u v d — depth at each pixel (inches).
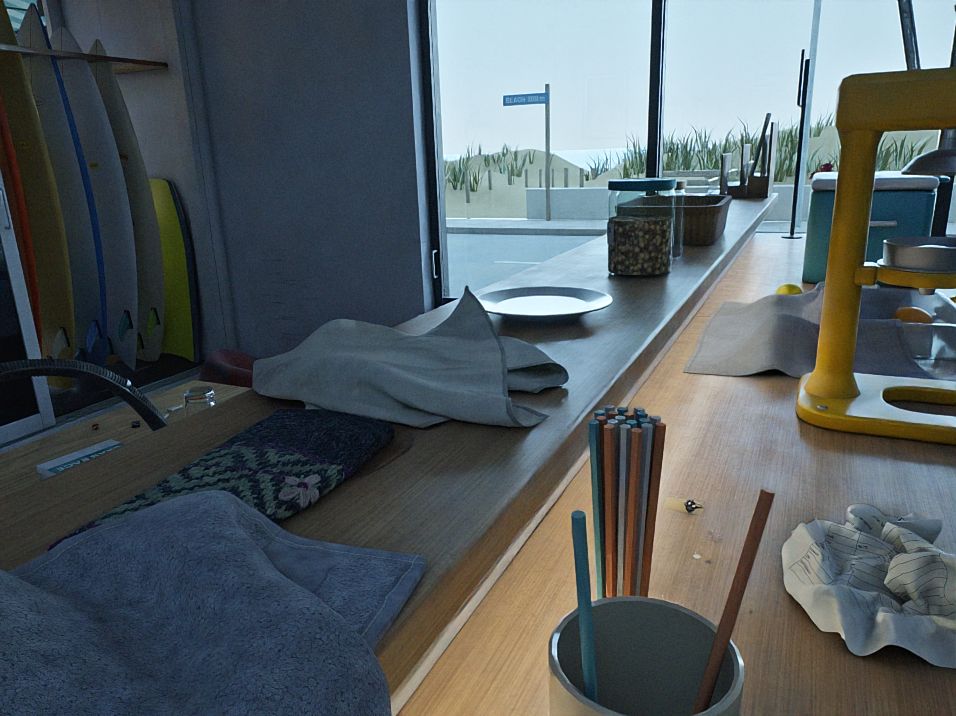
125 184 140.69
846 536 23.39
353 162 139.88
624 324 30.88
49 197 128.92
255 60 143.20
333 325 24.30
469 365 23.71
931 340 47.98
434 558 13.59
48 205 129.57
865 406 34.27
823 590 20.23
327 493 16.37
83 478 17.62
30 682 9.28
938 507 26.46
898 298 51.81
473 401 20.04
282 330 159.72
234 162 152.57
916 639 18.93
